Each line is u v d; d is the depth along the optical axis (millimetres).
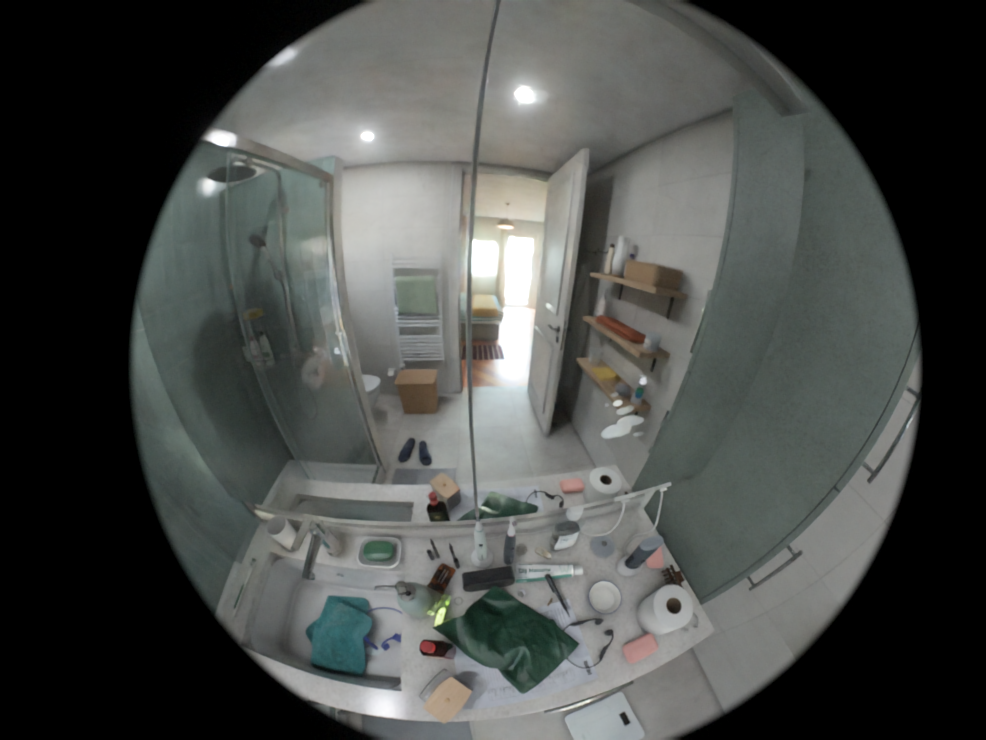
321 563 416
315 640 281
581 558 559
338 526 494
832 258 216
